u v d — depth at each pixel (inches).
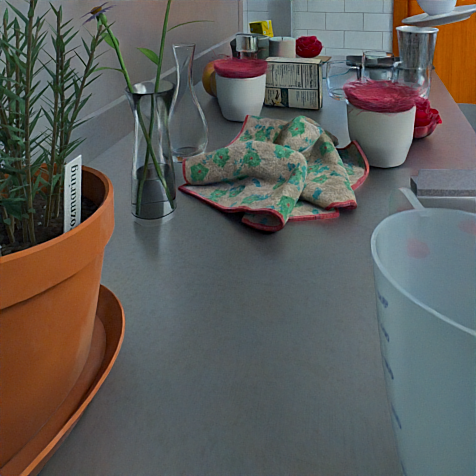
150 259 16.33
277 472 10.21
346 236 17.55
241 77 29.27
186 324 13.40
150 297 14.48
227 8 49.90
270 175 20.07
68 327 10.82
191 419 10.99
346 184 19.86
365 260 16.14
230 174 20.45
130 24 29.16
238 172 20.35
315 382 11.70
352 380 11.78
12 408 10.37
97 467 10.51
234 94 29.40
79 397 11.44
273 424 10.87
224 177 20.54
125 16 28.54
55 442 10.28
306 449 10.51
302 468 10.27
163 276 15.43
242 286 14.91
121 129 27.46
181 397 11.41
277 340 12.82
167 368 12.09
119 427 11.00
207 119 30.76
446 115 31.20
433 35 37.59
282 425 10.85
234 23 52.74
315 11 97.94
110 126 26.26
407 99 22.17
